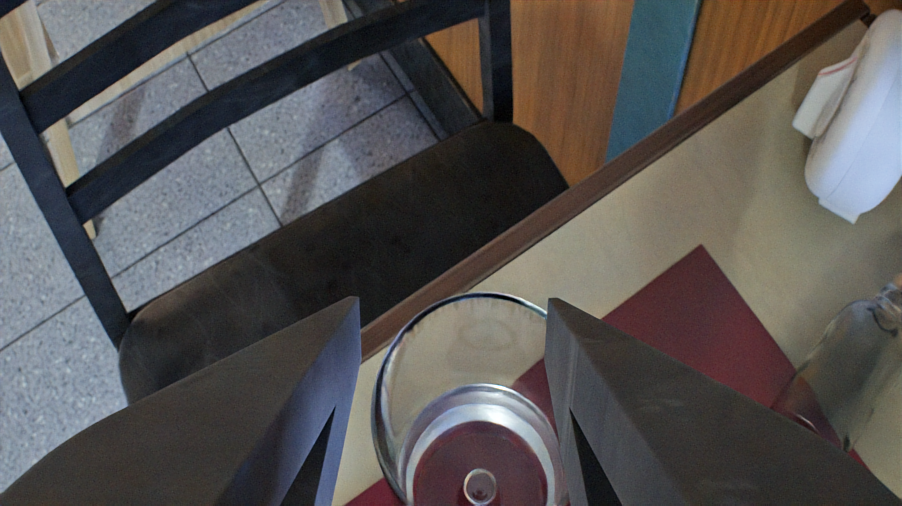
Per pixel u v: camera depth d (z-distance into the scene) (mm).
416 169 848
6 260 1369
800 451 88
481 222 817
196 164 1436
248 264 809
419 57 1408
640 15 844
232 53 1534
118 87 1262
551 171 845
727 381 445
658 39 835
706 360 451
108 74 675
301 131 1458
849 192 441
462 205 826
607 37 928
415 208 826
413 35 807
